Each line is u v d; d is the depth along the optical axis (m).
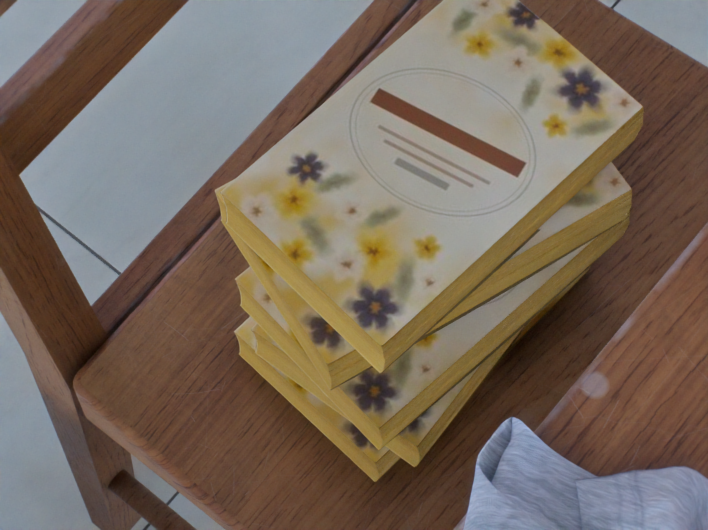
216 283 1.059
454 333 0.916
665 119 1.100
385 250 0.846
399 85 0.879
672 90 1.108
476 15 0.895
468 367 0.929
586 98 0.876
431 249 0.846
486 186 0.859
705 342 0.710
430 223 0.851
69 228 1.571
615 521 0.671
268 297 0.923
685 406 0.699
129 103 1.620
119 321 1.073
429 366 0.909
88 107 1.619
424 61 0.885
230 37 1.647
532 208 0.854
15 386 1.513
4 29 1.652
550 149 0.866
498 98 0.876
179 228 1.095
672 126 1.099
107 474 1.272
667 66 1.115
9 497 1.475
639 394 0.701
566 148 0.866
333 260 0.844
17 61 1.638
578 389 0.703
